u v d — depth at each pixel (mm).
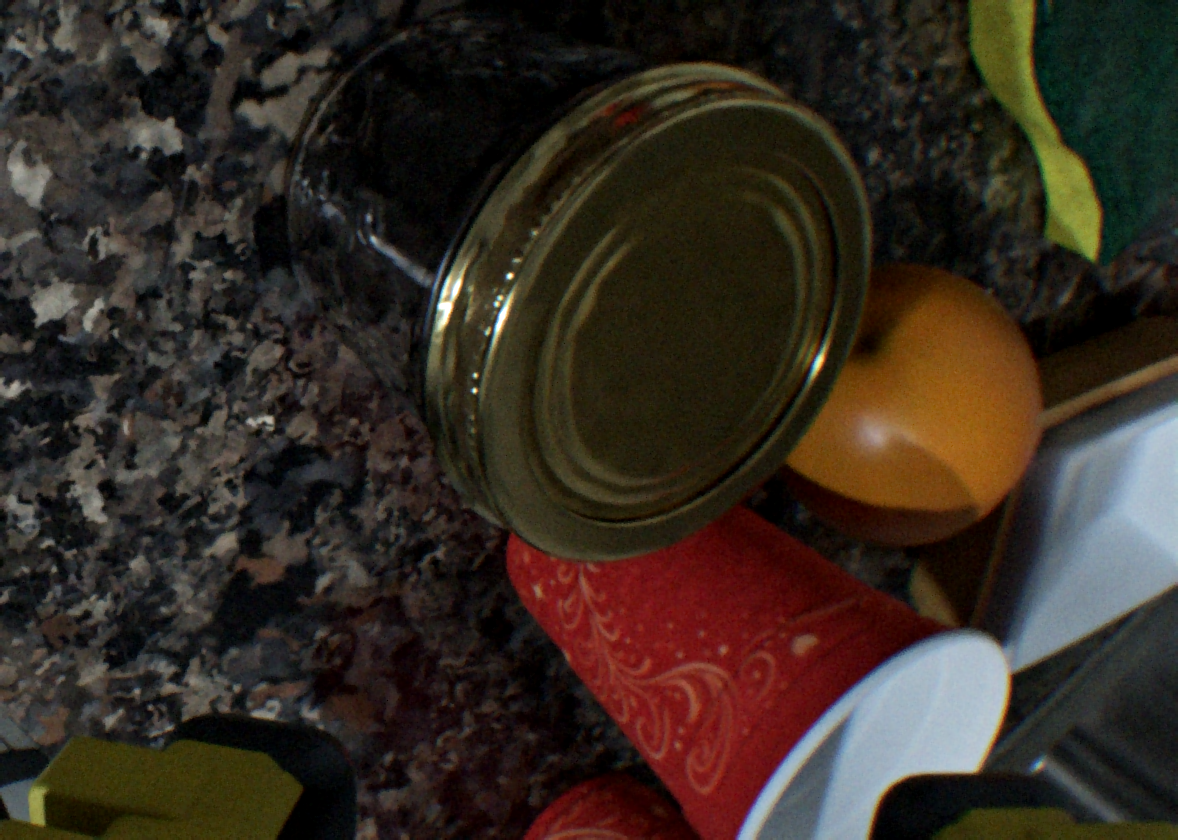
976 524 392
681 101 208
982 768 522
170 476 314
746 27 310
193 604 334
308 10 274
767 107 211
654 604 305
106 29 262
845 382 317
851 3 318
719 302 228
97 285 287
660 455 240
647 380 230
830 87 327
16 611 318
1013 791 80
